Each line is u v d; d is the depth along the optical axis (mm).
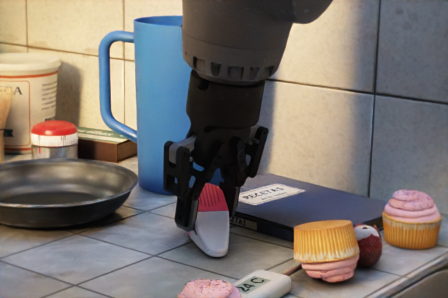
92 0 1478
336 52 1241
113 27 1462
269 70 997
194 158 1037
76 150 1368
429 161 1191
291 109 1298
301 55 1273
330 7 1234
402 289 952
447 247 1072
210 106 999
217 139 1029
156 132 1231
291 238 1078
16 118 1425
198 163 1039
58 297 917
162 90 1213
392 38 1191
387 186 1232
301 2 915
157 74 1210
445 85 1161
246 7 936
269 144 1330
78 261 1011
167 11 1394
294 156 1309
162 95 1214
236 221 1131
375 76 1216
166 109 1217
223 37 957
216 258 1026
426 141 1189
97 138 1419
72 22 1512
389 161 1224
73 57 1524
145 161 1255
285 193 1202
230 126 1005
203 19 959
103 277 968
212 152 1027
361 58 1221
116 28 1459
